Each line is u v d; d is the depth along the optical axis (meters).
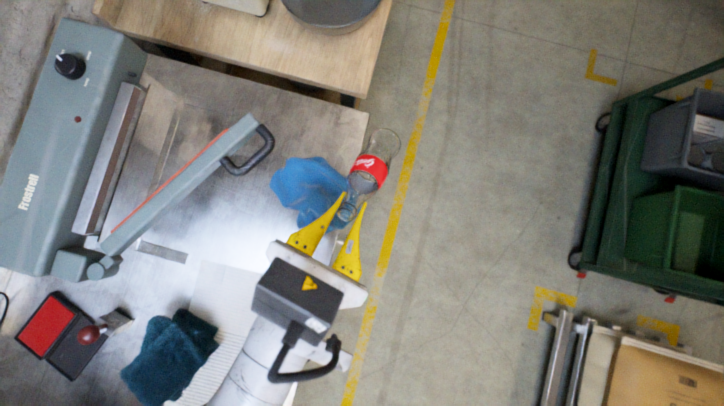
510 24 1.619
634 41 1.611
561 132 1.571
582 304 1.502
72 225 0.448
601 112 1.580
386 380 1.473
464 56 1.604
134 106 0.477
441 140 1.568
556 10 1.625
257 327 0.348
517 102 1.584
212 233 0.657
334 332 1.491
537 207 1.540
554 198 1.544
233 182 0.666
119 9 0.736
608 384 1.204
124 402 0.630
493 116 1.578
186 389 0.631
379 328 1.493
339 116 0.678
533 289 1.508
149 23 0.738
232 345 0.638
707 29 1.616
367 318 1.496
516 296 1.505
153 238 0.657
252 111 0.679
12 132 0.602
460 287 1.509
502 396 1.467
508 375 1.475
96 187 0.453
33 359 0.636
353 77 0.727
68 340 0.636
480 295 1.505
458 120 1.577
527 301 1.503
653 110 1.335
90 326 0.555
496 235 1.529
